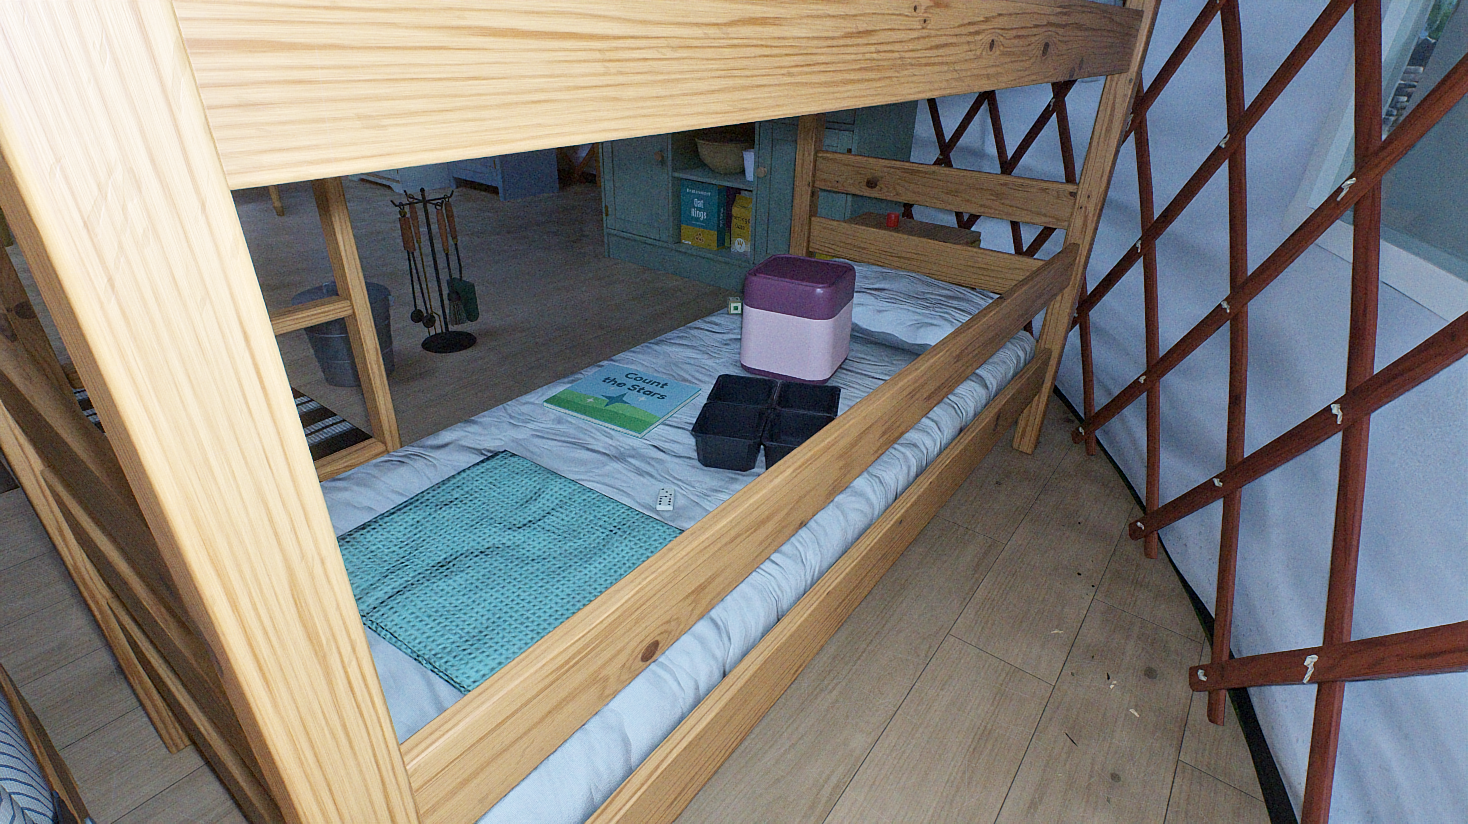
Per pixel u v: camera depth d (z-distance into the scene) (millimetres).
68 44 210
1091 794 1029
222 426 276
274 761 347
